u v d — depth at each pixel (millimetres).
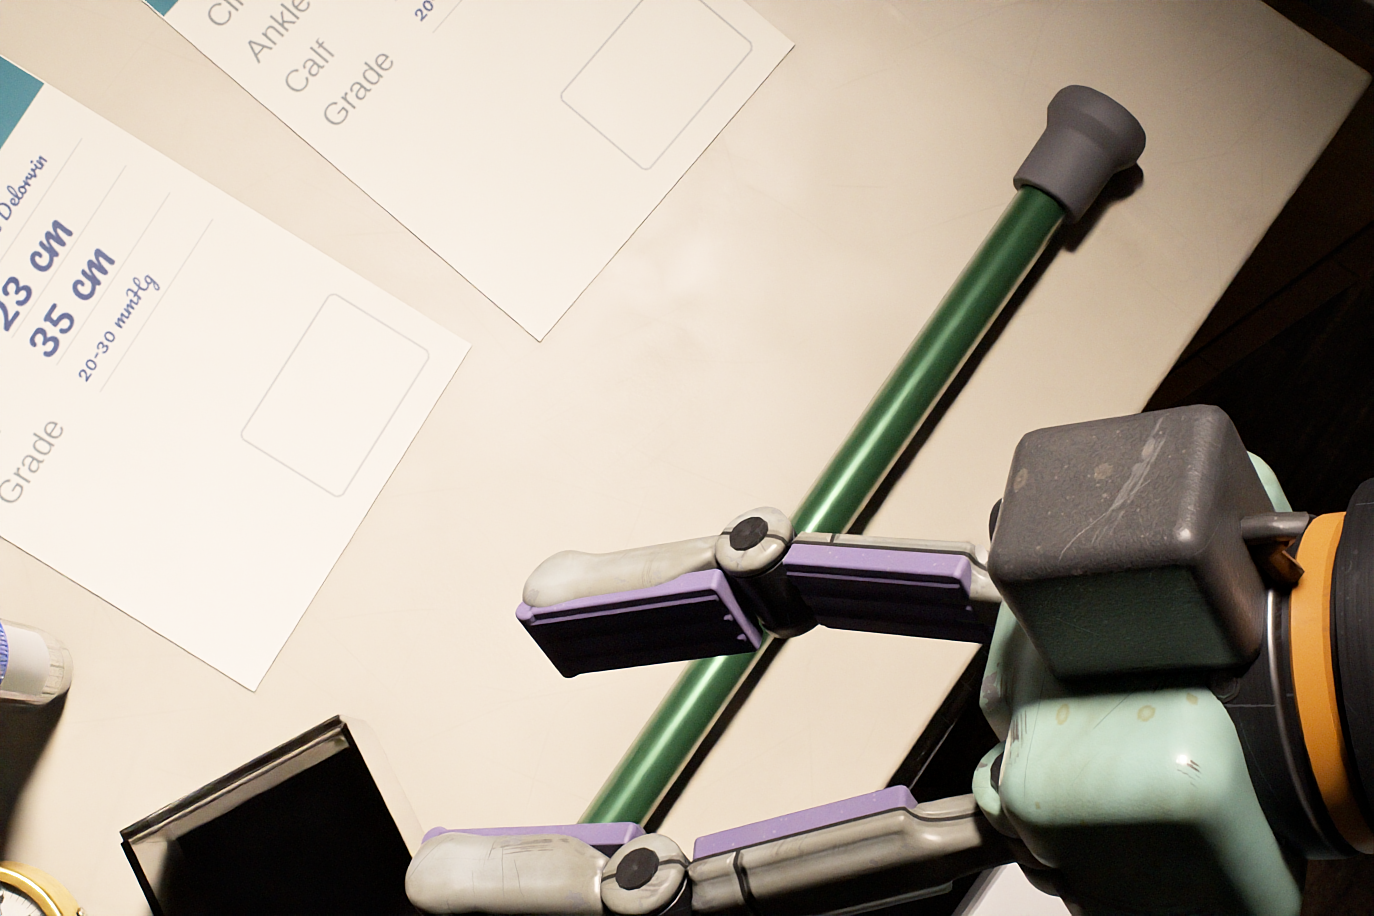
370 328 810
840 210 820
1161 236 820
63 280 811
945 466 808
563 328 813
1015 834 277
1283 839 267
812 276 817
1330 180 1035
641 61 825
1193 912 269
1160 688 265
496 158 819
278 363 808
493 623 798
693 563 335
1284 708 259
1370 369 1732
